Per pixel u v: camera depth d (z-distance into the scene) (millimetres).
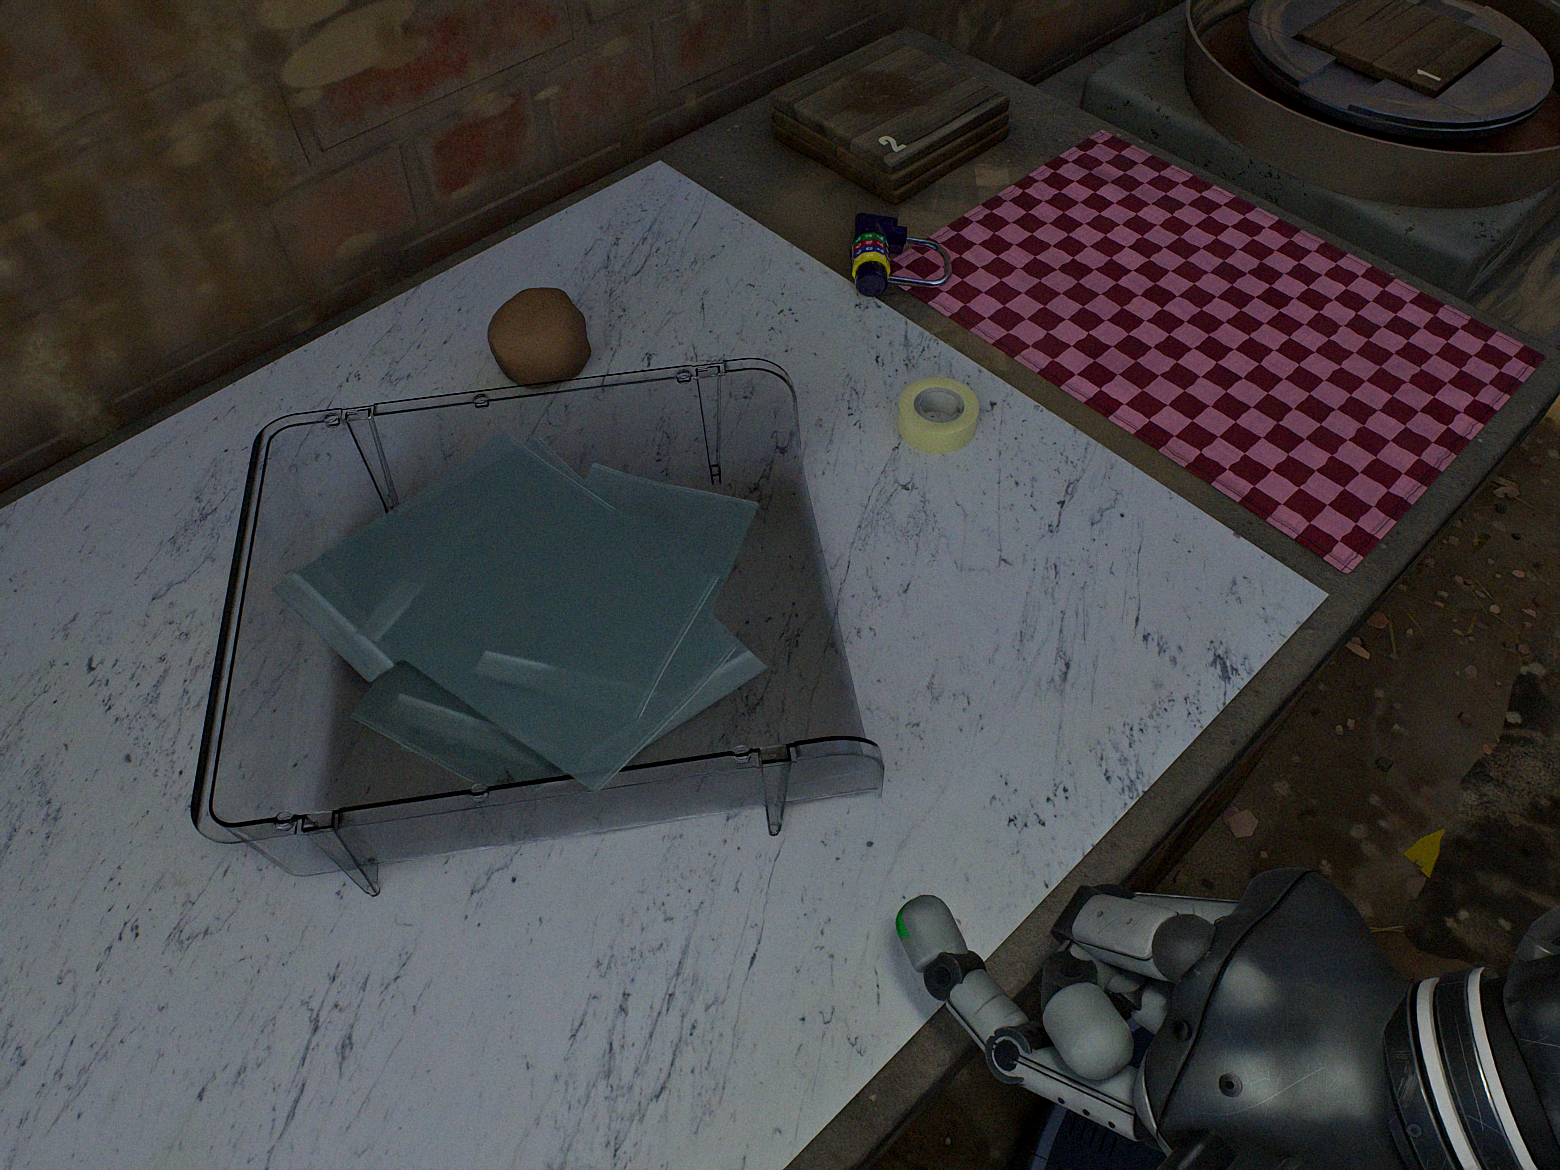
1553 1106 253
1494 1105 261
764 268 885
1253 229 910
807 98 962
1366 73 1065
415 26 793
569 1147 504
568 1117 512
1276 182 1078
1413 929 1341
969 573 700
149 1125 509
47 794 613
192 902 575
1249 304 853
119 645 673
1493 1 1183
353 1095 517
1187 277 873
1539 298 1105
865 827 598
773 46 1047
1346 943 302
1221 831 1424
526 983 549
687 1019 538
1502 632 1603
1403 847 1406
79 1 636
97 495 747
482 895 577
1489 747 1489
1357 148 989
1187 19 1107
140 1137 506
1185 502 733
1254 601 684
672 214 929
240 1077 522
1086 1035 320
